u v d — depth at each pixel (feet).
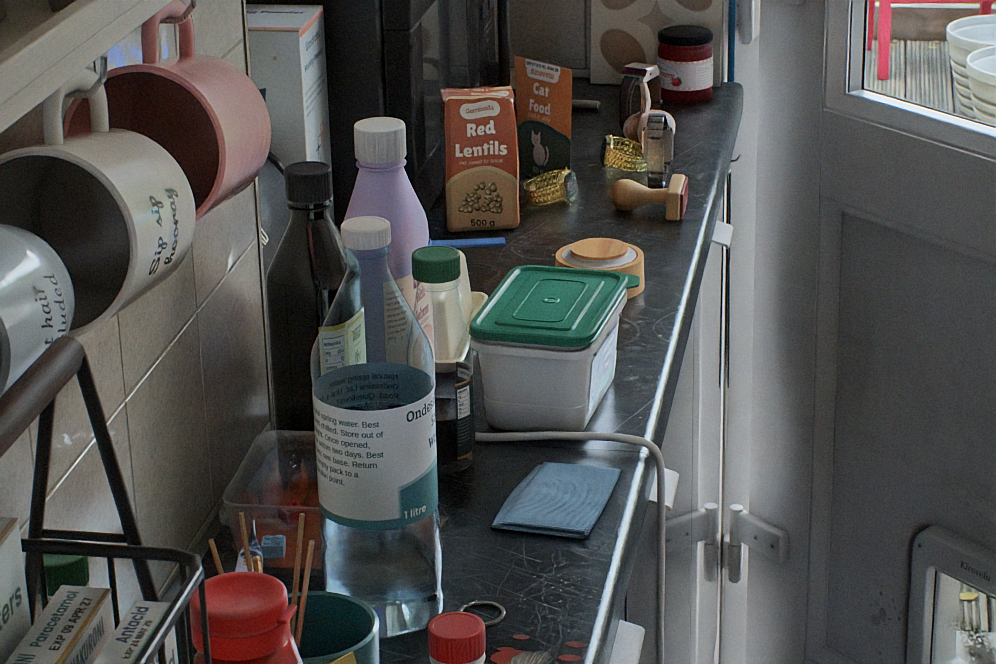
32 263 3.274
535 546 5.135
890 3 19.510
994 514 8.573
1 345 3.147
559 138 7.581
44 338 3.255
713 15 8.640
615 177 7.686
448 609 4.867
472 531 5.213
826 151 8.748
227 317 5.321
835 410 9.185
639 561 6.101
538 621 4.809
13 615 3.112
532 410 5.679
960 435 8.621
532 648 4.702
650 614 6.495
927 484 8.840
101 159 3.610
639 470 5.508
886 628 9.254
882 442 8.998
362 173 5.650
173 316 4.906
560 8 8.796
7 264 3.222
